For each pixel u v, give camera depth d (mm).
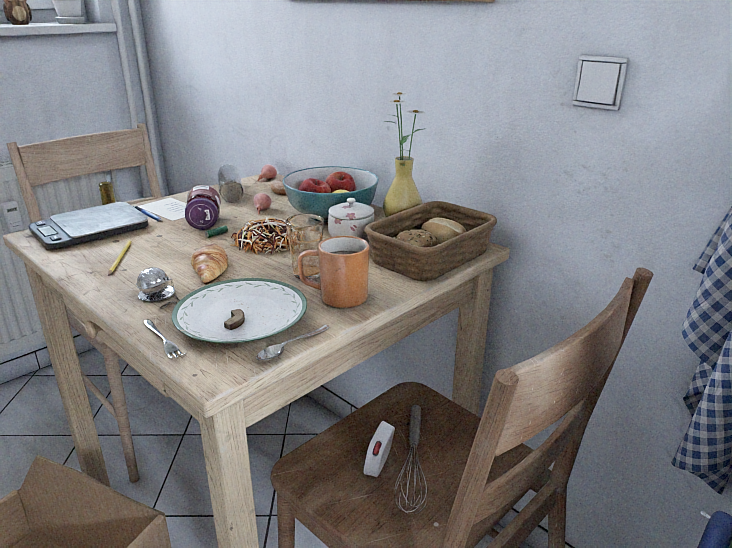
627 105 957
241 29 1612
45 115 1854
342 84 1402
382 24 1262
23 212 1799
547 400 678
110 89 1971
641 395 1098
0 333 1861
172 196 1470
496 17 1071
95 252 1151
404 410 1184
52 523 1377
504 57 1084
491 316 1296
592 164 1028
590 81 977
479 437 635
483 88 1135
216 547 1416
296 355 827
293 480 1013
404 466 1044
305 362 840
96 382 2014
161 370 799
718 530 568
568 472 1014
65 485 1271
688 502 1097
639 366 1083
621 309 777
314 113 1505
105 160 1704
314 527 989
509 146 1134
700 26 851
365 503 968
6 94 1761
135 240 1208
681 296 990
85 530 1310
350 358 970
